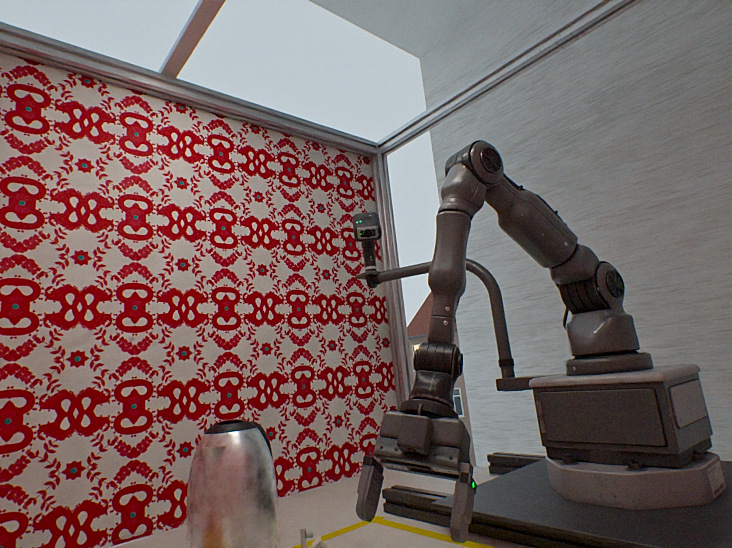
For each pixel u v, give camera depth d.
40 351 0.838
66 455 0.828
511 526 0.679
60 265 0.889
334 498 1.010
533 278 1.666
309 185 1.330
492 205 0.717
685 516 0.578
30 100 0.920
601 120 1.521
